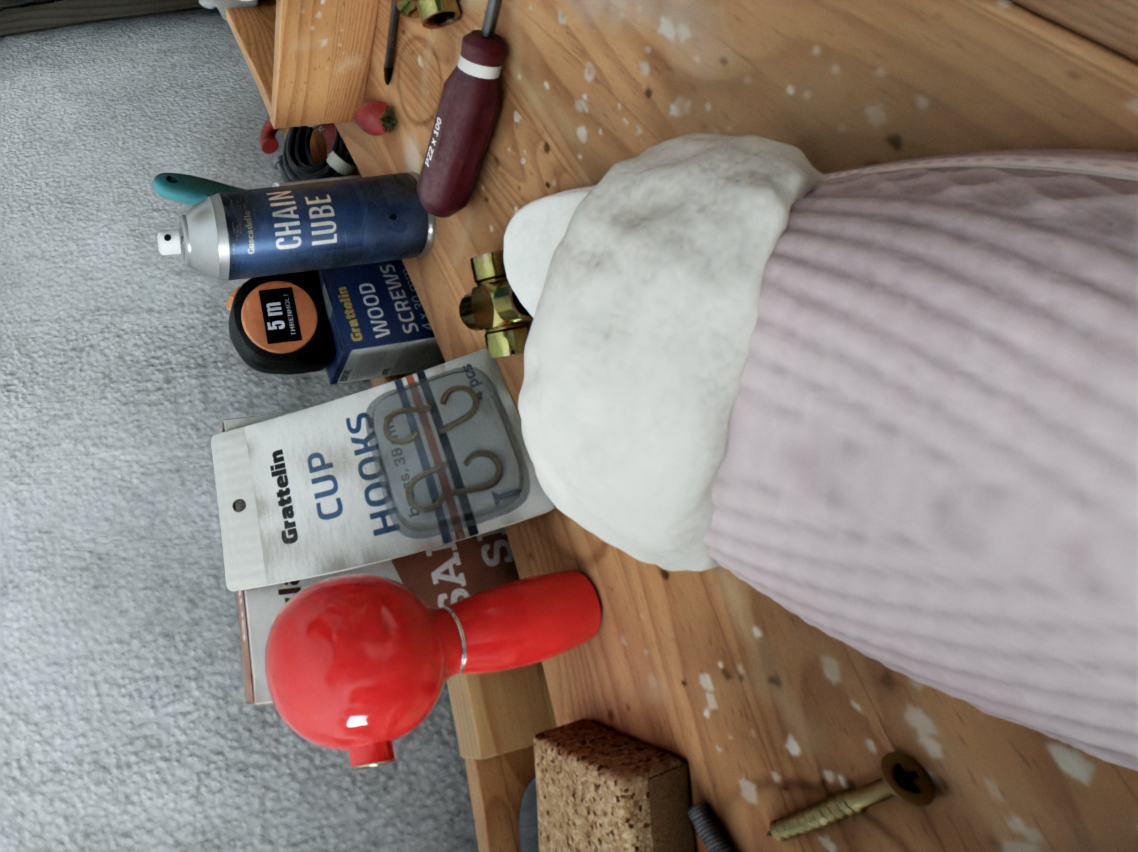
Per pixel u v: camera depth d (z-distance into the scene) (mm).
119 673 344
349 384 472
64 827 271
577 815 107
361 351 345
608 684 137
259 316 381
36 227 685
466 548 239
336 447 277
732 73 105
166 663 343
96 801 282
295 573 246
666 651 114
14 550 426
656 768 93
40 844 264
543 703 203
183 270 599
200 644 348
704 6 111
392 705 146
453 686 239
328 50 382
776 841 54
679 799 84
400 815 232
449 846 208
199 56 896
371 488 252
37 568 411
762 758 67
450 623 170
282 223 331
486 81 224
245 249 335
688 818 79
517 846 174
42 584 401
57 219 687
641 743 108
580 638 149
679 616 113
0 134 834
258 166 692
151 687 333
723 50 107
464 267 284
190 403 494
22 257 658
